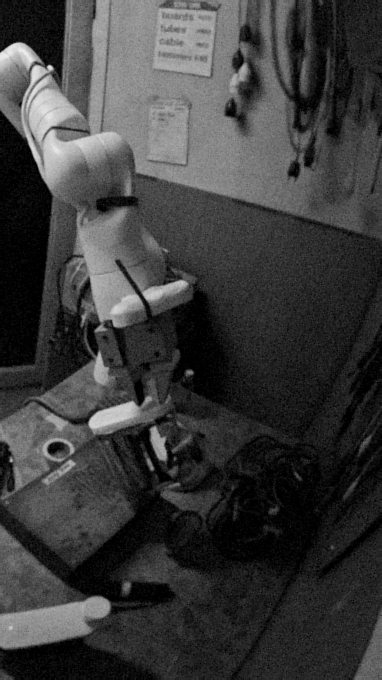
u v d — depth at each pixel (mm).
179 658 215
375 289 826
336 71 850
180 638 246
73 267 1317
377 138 760
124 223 433
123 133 1448
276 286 1074
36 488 481
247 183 1128
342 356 897
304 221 997
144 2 1299
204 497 485
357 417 492
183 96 1251
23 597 343
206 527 425
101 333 442
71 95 1523
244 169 1131
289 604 223
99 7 1430
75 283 1315
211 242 1238
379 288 782
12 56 687
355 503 255
